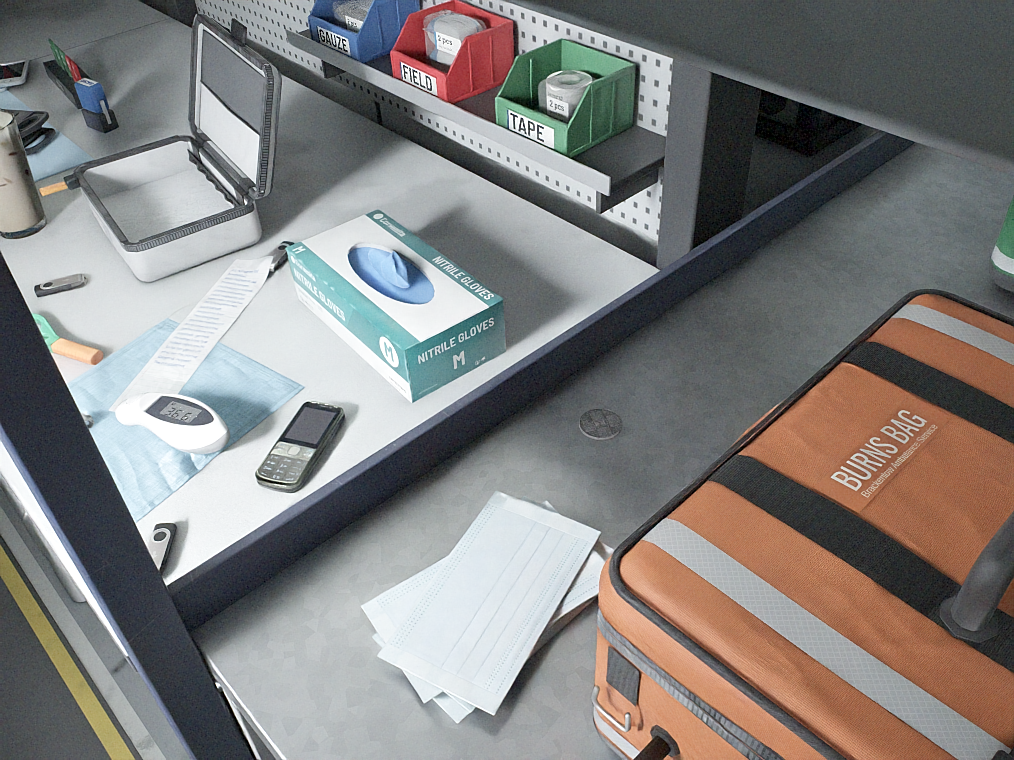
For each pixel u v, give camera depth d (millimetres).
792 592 472
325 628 685
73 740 1599
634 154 995
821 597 469
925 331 625
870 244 1044
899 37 62
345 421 897
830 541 491
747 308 962
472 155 1430
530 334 990
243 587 702
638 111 1038
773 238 1059
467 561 705
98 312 1050
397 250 996
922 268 1005
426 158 1302
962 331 622
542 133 998
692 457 803
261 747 901
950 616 456
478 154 1417
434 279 952
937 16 60
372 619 677
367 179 1262
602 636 516
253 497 827
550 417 848
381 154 1316
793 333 928
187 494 832
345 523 753
